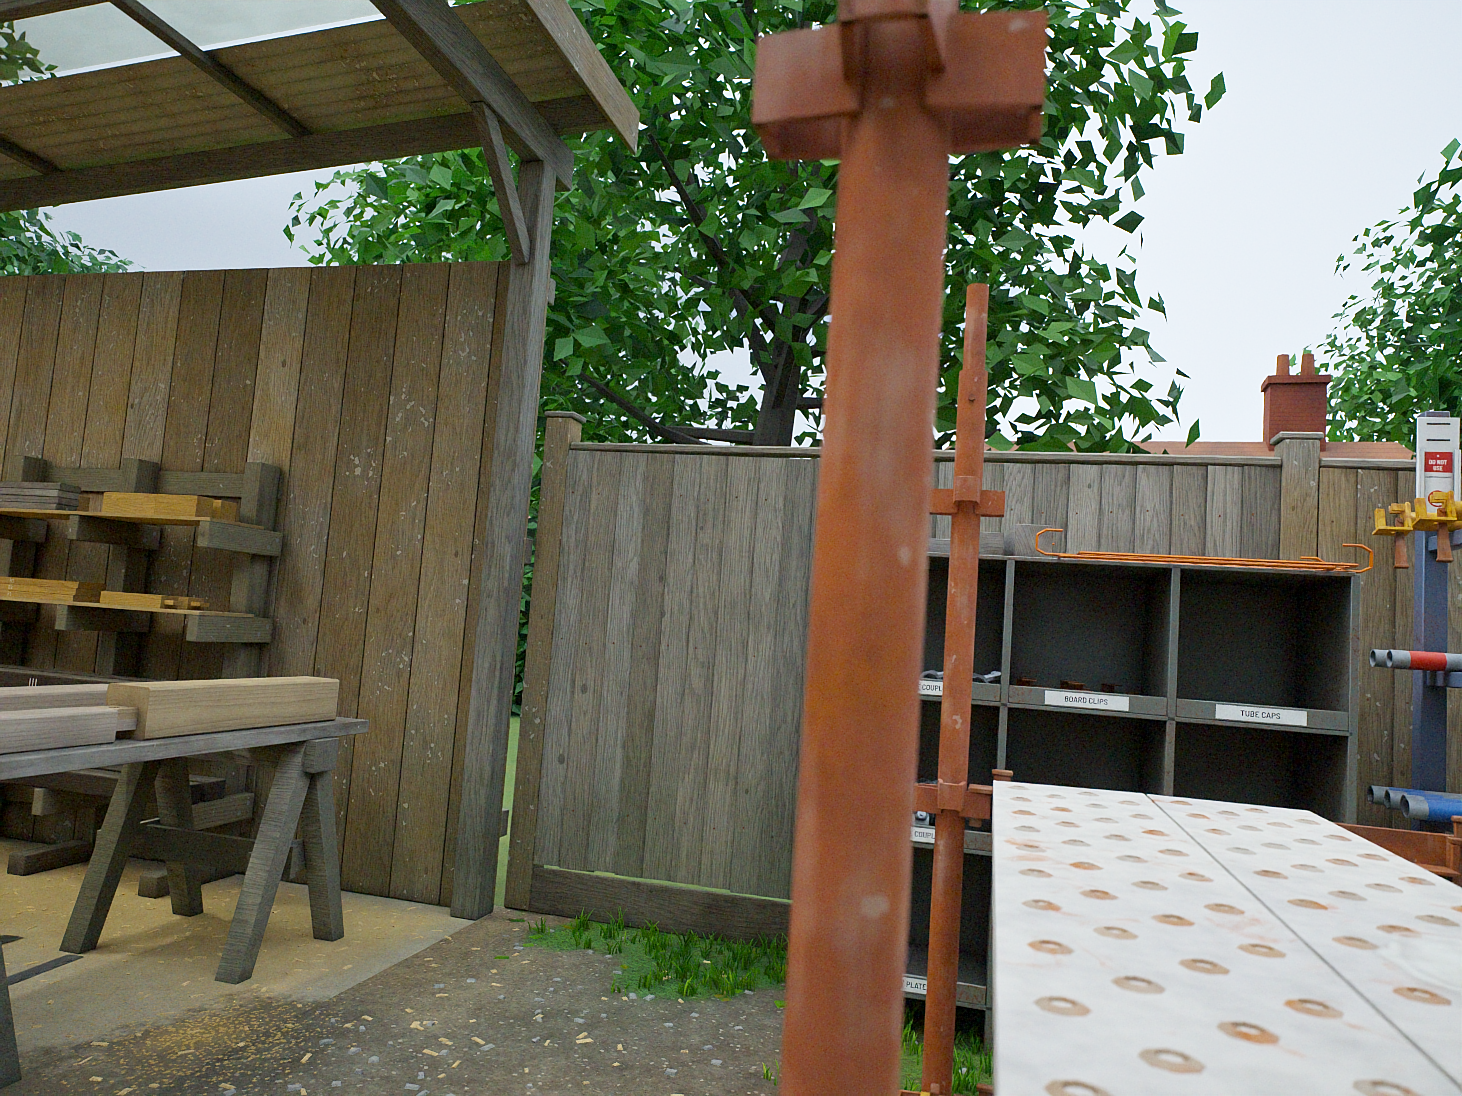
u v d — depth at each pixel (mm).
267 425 3780
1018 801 1375
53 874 3443
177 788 3017
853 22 385
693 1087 2187
